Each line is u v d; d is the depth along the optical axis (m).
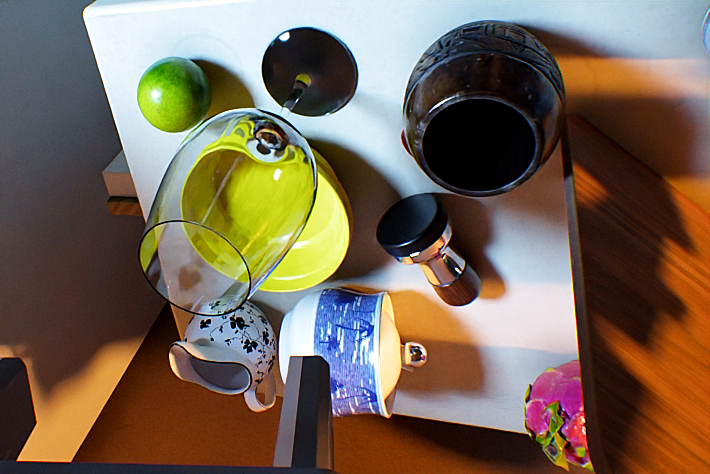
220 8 0.488
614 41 0.409
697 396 0.289
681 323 0.324
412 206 0.500
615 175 0.403
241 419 0.988
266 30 0.485
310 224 0.553
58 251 0.895
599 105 0.432
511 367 0.571
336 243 0.518
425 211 0.486
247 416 0.990
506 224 0.500
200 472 0.094
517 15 0.420
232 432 0.971
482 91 0.342
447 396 0.615
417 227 0.479
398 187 0.516
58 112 0.890
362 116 0.494
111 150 1.011
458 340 0.575
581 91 0.431
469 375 0.592
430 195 0.495
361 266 0.569
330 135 0.512
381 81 0.475
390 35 0.455
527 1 0.414
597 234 0.340
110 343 1.018
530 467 0.837
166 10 0.504
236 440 0.958
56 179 0.889
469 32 0.381
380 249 0.553
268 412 0.989
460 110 0.447
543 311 0.530
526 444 0.865
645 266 0.344
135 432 1.006
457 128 0.427
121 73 0.549
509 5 0.419
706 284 0.368
